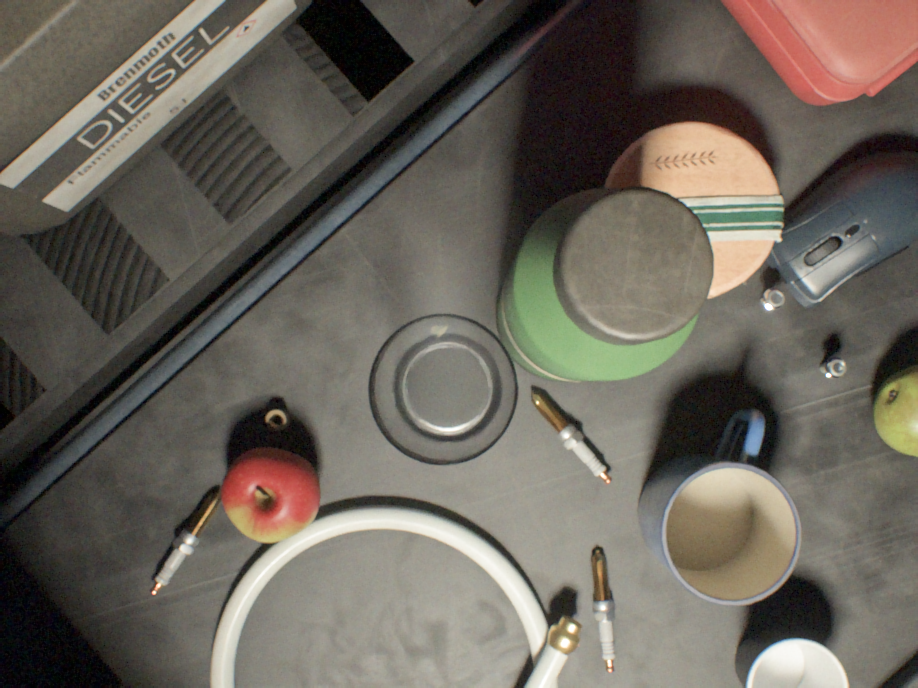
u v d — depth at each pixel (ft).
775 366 2.157
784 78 2.146
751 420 1.926
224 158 2.137
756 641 2.061
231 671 2.108
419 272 2.171
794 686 2.112
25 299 2.131
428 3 2.145
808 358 2.157
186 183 2.136
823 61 1.953
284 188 2.147
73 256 2.133
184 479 2.160
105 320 2.128
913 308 2.159
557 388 2.160
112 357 2.138
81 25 1.604
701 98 2.179
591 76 2.183
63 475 2.183
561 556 2.147
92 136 1.859
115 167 2.041
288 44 2.145
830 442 2.151
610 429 2.156
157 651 2.148
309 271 2.173
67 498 2.161
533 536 2.149
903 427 1.997
